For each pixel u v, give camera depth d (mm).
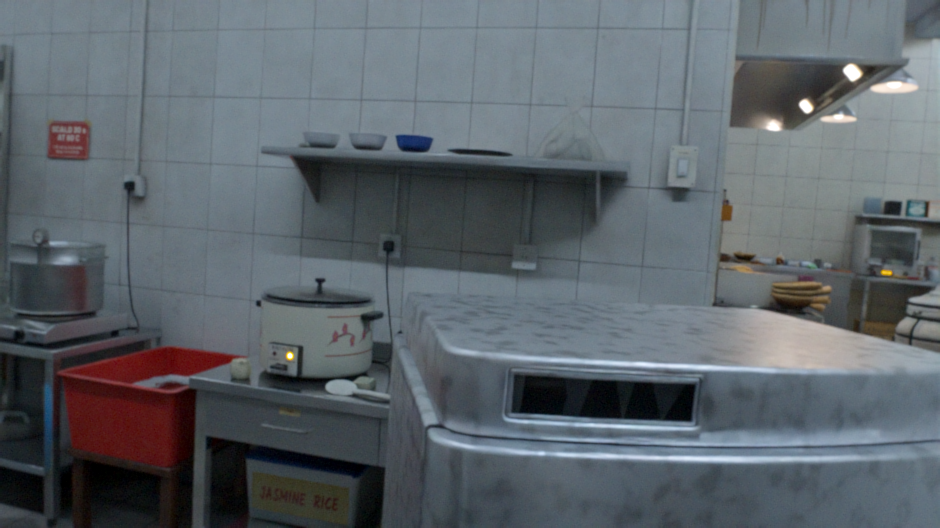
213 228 2490
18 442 2326
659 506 687
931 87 6171
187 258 2526
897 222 6311
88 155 2617
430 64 2248
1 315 2207
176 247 2536
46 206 2683
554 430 706
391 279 2324
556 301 1220
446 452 687
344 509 1957
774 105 5160
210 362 2469
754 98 5194
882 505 738
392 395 1239
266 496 2011
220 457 2538
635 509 685
